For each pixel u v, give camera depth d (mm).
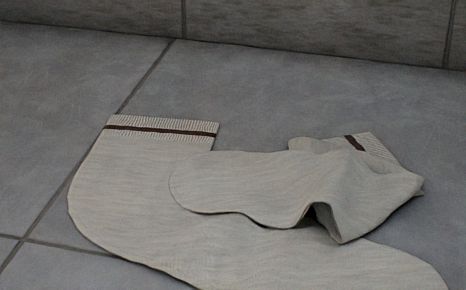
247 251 477
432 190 540
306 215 514
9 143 587
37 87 665
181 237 479
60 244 485
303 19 712
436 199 530
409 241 491
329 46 720
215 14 730
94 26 768
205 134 596
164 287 453
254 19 724
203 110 633
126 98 650
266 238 487
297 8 708
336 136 601
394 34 698
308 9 706
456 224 506
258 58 718
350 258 473
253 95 656
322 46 721
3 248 480
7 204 520
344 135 602
